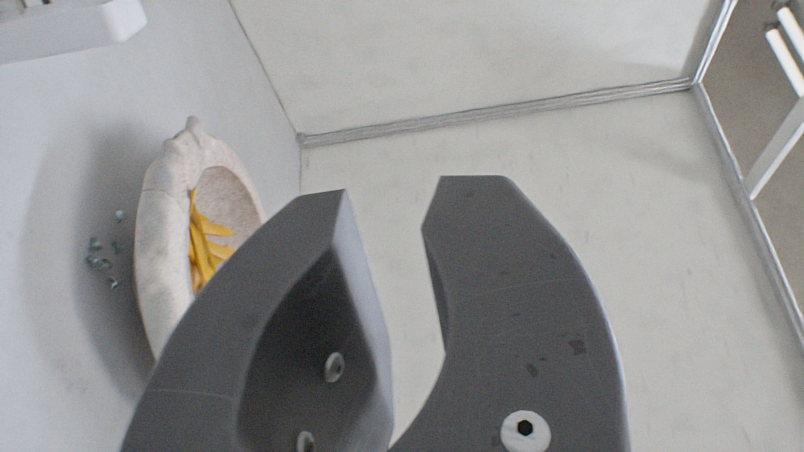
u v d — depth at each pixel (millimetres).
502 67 1292
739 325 1108
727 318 1118
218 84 965
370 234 1315
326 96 1327
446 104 1388
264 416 92
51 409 484
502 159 1359
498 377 80
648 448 1030
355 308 129
